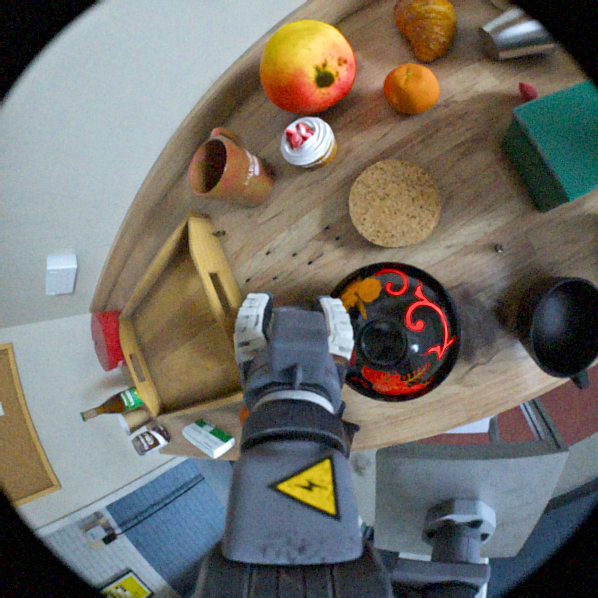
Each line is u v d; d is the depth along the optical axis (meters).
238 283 0.387
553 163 0.118
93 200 0.378
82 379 0.652
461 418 0.243
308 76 0.196
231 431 0.453
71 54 0.123
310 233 0.316
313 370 0.096
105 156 0.311
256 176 0.296
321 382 0.110
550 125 0.110
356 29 0.232
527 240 0.191
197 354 0.454
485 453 0.338
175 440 0.607
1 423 0.327
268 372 0.108
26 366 0.488
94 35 0.122
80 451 0.523
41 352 0.555
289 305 0.272
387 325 0.200
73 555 0.775
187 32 0.193
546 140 0.116
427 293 0.193
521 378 0.205
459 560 0.218
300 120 0.256
